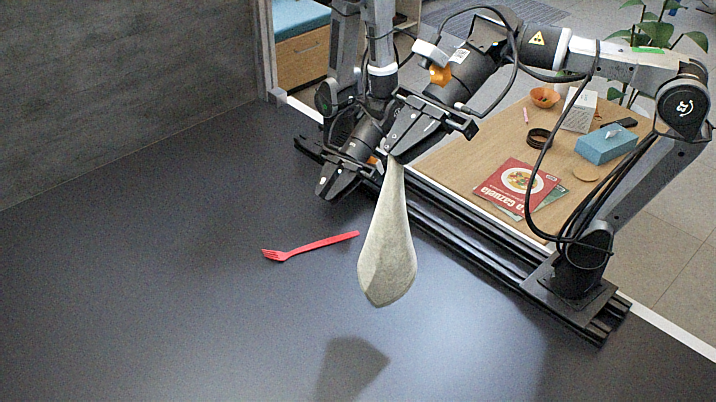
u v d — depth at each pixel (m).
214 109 1.453
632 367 0.920
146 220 1.161
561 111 2.393
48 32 1.072
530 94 2.407
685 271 2.333
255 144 1.373
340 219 1.177
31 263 1.064
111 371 0.894
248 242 1.120
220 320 0.976
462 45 0.779
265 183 1.261
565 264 0.944
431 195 1.201
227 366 0.907
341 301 1.013
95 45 1.151
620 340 0.960
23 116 1.115
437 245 1.125
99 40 1.152
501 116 2.351
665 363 0.926
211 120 1.449
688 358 0.934
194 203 1.205
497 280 1.052
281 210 1.194
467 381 0.896
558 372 0.911
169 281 1.039
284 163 1.318
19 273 1.044
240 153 1.344
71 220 1.156
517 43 0.758
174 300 1.006
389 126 1.133
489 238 1.132
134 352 0.922
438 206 1.201
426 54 0.711
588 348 0.947
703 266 2.357
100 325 0.961
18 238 1.113
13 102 1.088
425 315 0.994
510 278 1.024
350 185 1.111
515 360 0.927
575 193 1.980
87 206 1.190
